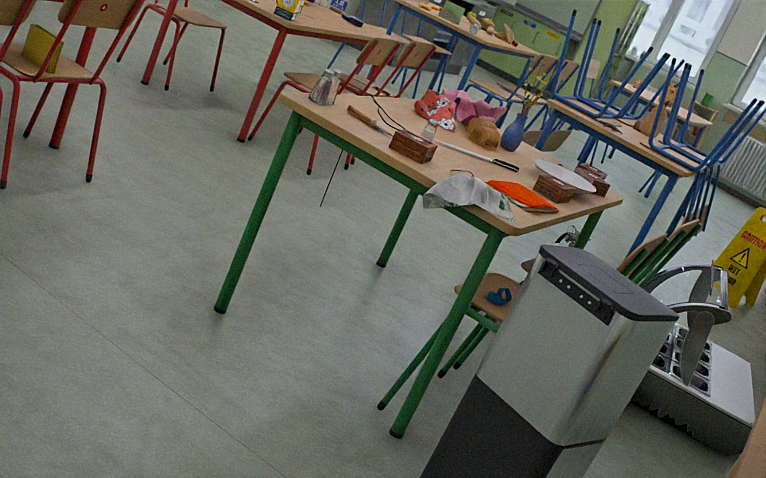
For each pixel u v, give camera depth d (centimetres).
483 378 225.4
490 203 240.9
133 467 205.9
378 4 859.3
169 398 236.4
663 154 455.8
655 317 204.3
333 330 311.5
